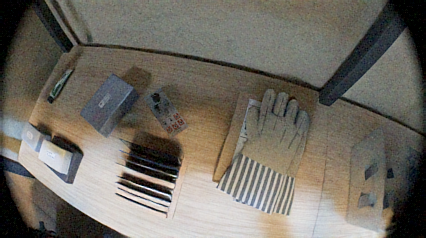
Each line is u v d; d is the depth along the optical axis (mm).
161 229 371
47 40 529
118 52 558
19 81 435
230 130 399
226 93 504
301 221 379
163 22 472
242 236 369
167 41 545
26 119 509
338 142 456
